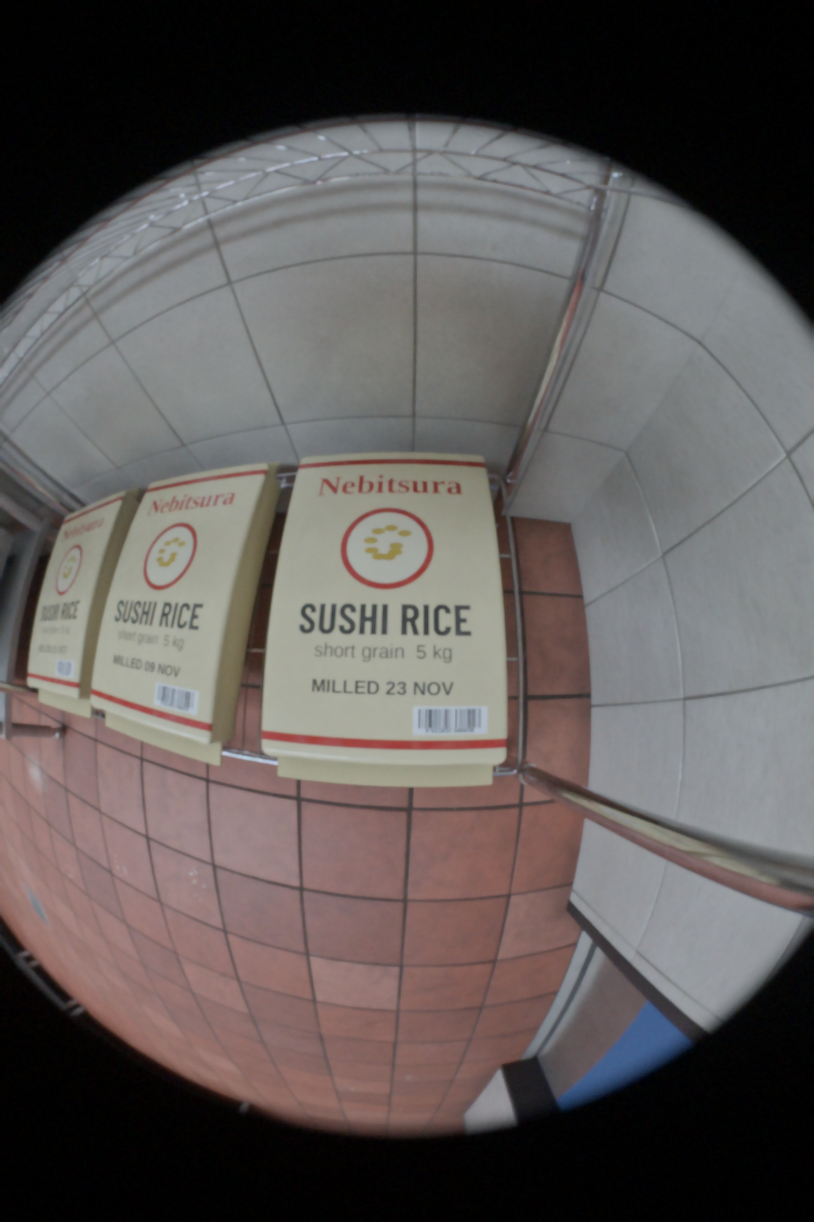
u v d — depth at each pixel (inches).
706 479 9.16
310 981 15.19
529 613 23.24
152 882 17.26
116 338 6.61
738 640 8.18
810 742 3.46
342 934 16.99
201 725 12.23
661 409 10.91
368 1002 14.41
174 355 9.41
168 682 12.73
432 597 13.47
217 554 14.32
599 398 12.20
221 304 7.46
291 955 16.09
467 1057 10.26
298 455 19.03
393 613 13.33
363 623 13.25
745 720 7.23
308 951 16.37
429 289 8.02
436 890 18.13
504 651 12.88
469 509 14.55
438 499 14.71
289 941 16.58
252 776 20.53
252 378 12.36
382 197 3.47
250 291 7.22
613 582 18.91
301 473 15.39
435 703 12.39
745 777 6.42
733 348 4.01
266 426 16.11
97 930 13.34
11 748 19.52
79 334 4.83
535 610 23.28
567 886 17.50
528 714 21.41
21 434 8.08
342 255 6.24
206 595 13.77
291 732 12.18
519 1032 11.52
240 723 21.54
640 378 9.87
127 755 20.62
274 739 12.10
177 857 18.36
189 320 7.70
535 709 21.47
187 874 17.96
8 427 6.50
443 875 18.47
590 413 13.43
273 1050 9.96
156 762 20.65
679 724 11.59
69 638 13.45
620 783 15.78
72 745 20.55
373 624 13.23
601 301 6.57
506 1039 11.21
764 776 5.38
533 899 17.43
